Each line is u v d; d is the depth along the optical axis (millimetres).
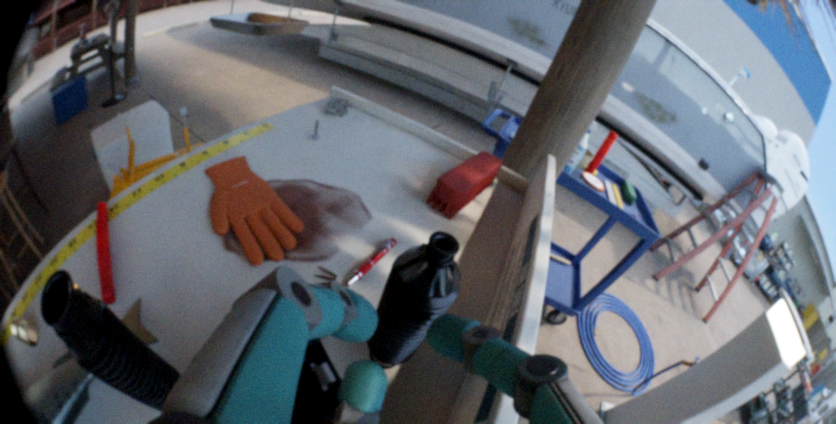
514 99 2960
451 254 154
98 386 89
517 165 754
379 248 370
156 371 108
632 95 2094
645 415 866
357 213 417
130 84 1786
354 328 120
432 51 2989
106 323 69
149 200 274
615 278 1191
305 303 75
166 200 290
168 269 232
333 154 507
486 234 483
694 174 2162
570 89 588
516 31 2227
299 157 468
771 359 380
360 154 536
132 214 245
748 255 1652
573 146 685
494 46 2412
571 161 1069
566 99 604
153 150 1116
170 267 235
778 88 6247
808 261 3400
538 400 81
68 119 973
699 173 2119
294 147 484
